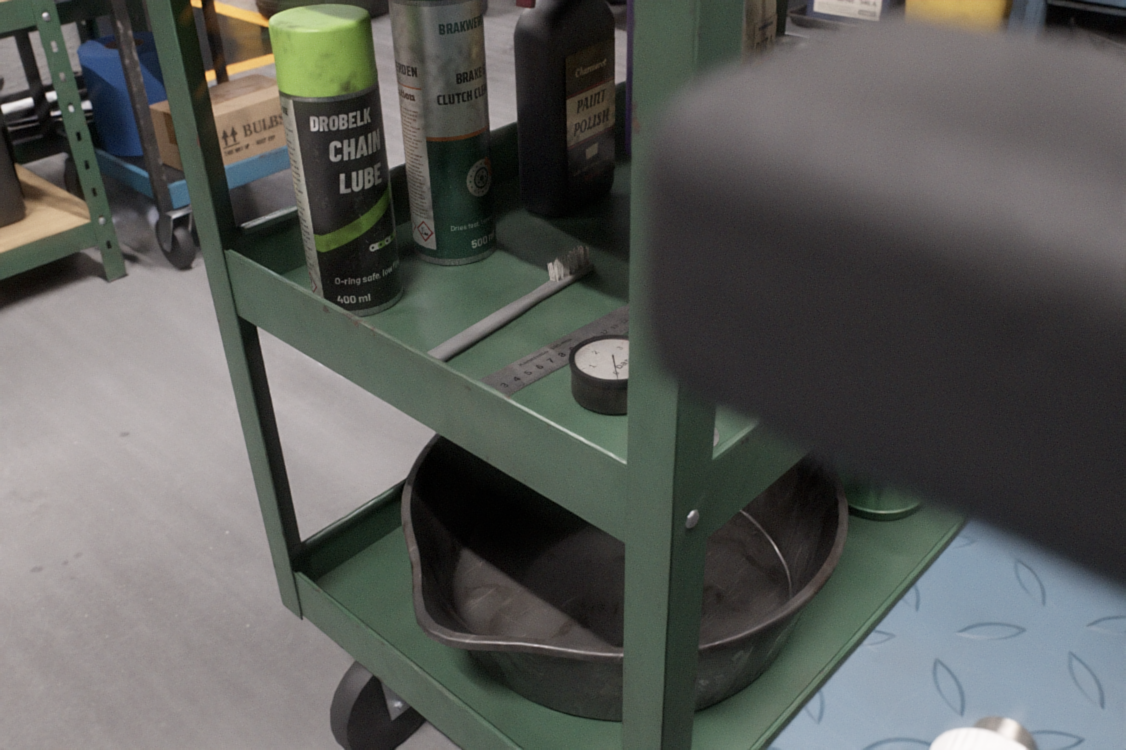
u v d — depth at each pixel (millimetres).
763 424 74
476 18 717
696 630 566
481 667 855
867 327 64
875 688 380
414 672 793
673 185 70
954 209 58
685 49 382
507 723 808
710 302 72
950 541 907
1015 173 57
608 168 888
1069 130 61
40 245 1759
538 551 964
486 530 990
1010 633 400
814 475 909
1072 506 59
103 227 1828
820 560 849
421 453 918
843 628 882
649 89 401
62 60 1675
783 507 954
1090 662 387
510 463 581
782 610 752
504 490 1016
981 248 57
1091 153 58
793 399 70
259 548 1276
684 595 539
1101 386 55
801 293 66
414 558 806
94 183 1788
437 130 742
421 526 878
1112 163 56
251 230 756
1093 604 412
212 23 2195
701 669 758
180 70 652
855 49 75
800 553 916
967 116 63
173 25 636
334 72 646
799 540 922
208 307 1788
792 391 70
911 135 62
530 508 1015
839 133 63
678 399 462
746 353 71
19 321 1763
